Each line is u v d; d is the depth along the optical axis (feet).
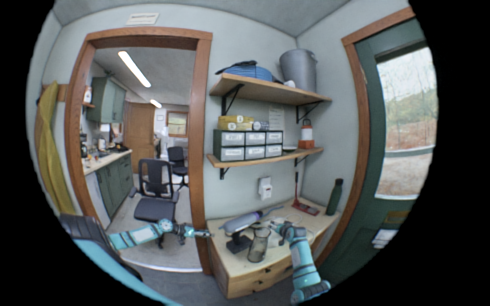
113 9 1.663
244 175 2.363
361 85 1.628
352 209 1.200
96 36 1.467
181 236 1.082
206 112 2.283
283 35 3.339
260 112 2.661
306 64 2.257
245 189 2.327
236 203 2.218
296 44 3.501
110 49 3.446
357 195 1.254
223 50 2.562
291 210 2.141
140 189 3.837
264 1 2.297
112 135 11.275
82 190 1.026
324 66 2.595
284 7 2.374
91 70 3.690
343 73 2.083
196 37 2.329
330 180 2.082
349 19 1.601
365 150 1.423
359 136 1.619
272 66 2.958
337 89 2.263
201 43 2.356
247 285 0.606
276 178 2.608
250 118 2.011
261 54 2.895
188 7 2.414
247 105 2.578
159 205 3.589
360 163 1.461
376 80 1.296
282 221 1.788
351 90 1.907
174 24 2.255
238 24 2.810
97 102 4.002
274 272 0.826
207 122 2.266
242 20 2.878
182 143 16.938
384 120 1.122
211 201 2.063
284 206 2.372
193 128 2.115
